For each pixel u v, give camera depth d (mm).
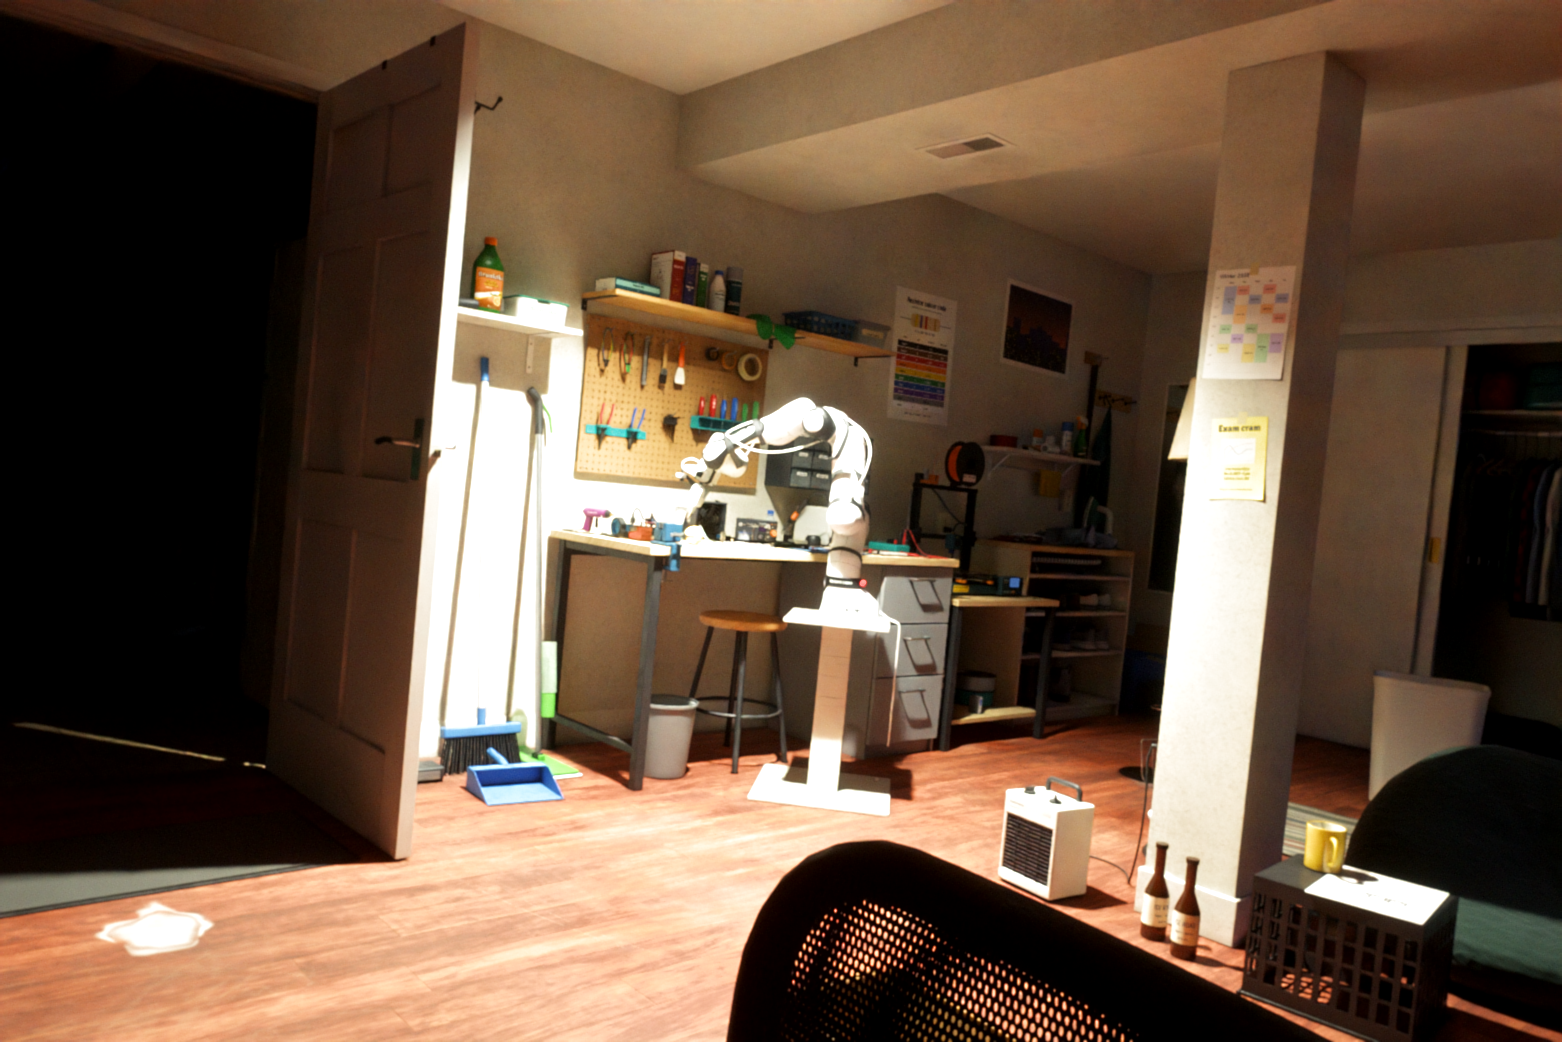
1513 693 5591
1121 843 3459
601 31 3628
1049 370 5812
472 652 3792
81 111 4776
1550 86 3359
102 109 4717
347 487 3022
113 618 5825
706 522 4277
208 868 2547
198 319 8798
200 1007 1936
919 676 4390
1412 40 2530
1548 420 5430
